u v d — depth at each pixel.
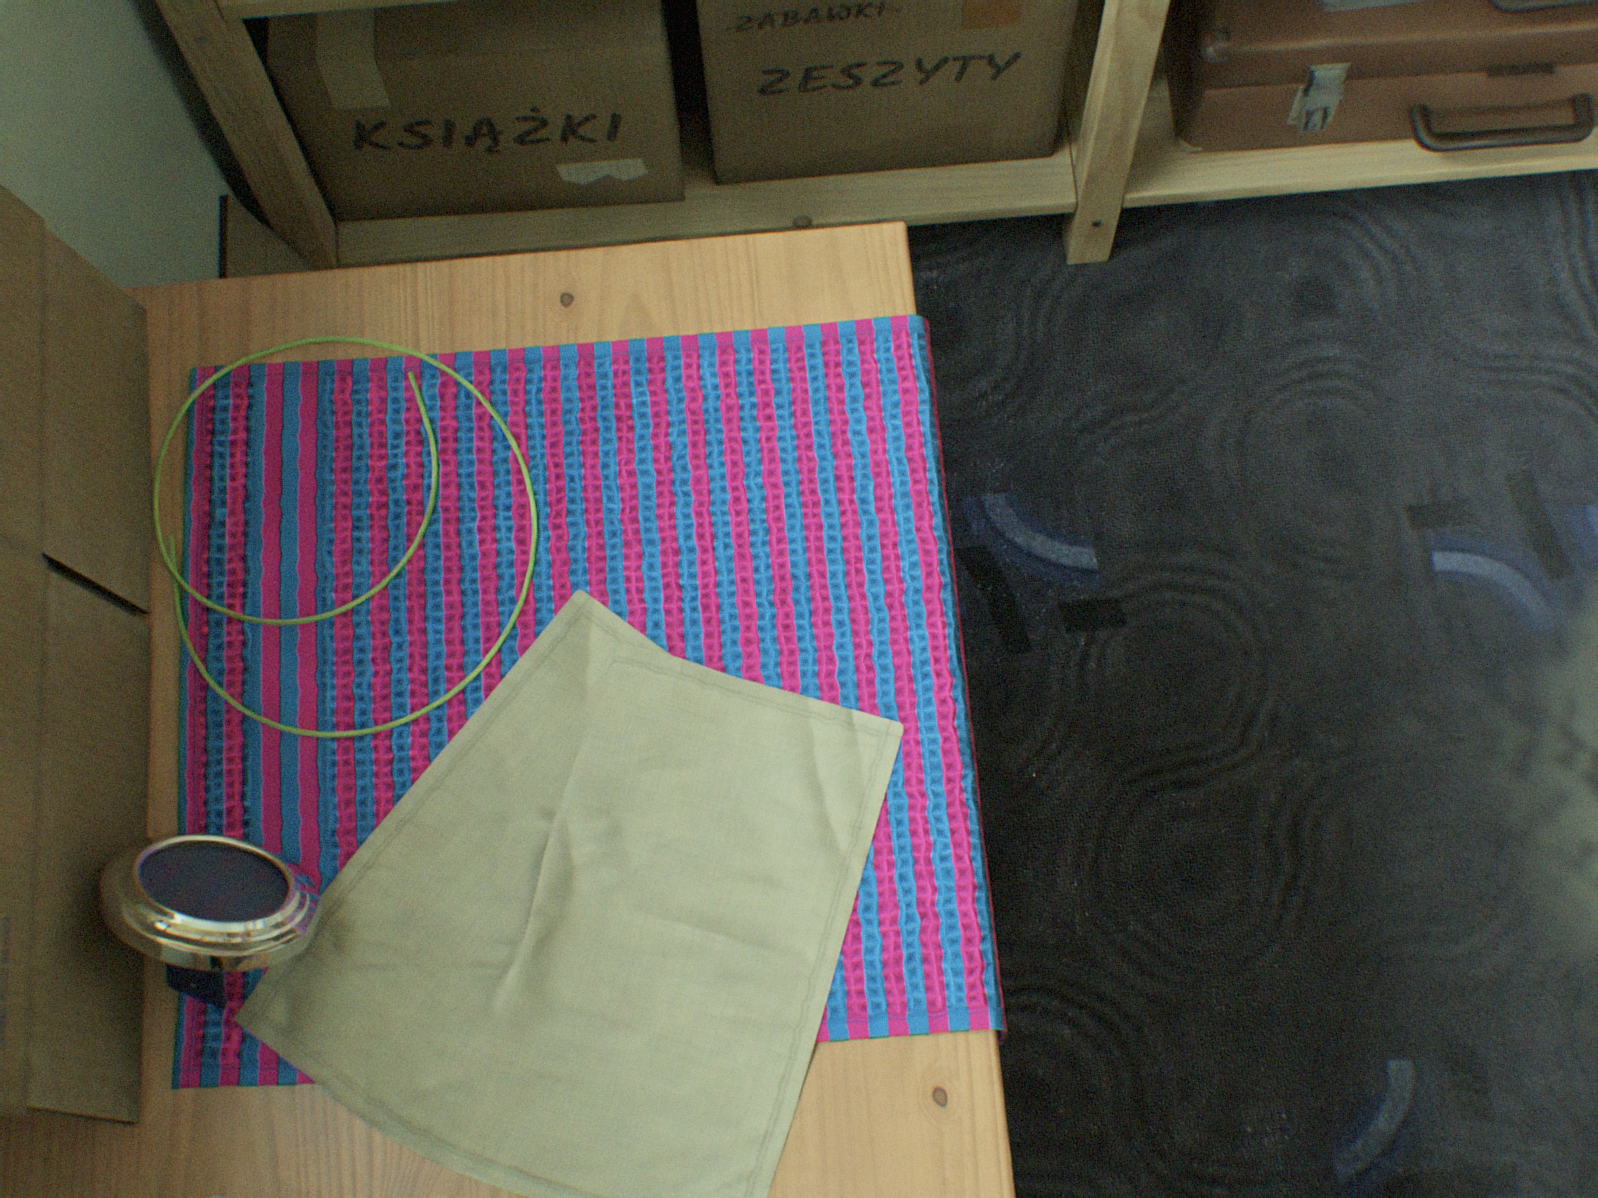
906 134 1.934
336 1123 1.096
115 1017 1.087
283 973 1.118
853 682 1.166
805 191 1.990
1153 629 1.966
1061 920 1.878
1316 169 1.986
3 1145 1.096
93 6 1.509
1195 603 1.973
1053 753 1.928
